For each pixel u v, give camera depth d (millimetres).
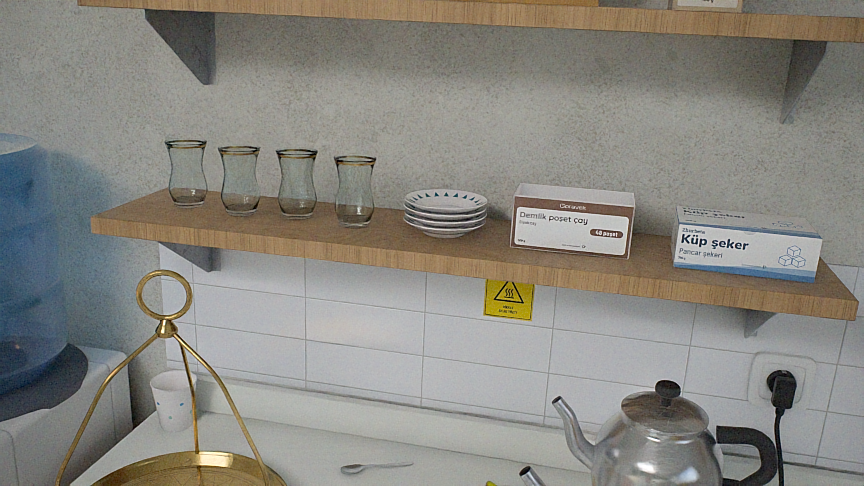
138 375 1367
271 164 1193
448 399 1231
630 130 1057
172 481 1120
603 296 1125
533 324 1162
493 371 1199
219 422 1285
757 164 1032
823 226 1036
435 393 1234
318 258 982
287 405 1276
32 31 1220
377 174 1158
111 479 1100
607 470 828
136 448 1201
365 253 965
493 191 1125
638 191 1078
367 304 1216
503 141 1101
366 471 1167
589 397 1175
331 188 1181
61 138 1264
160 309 1317
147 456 1181
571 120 1071
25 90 1253
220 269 1249
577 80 1054
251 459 1152
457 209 974
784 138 1016
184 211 1087
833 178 1016
